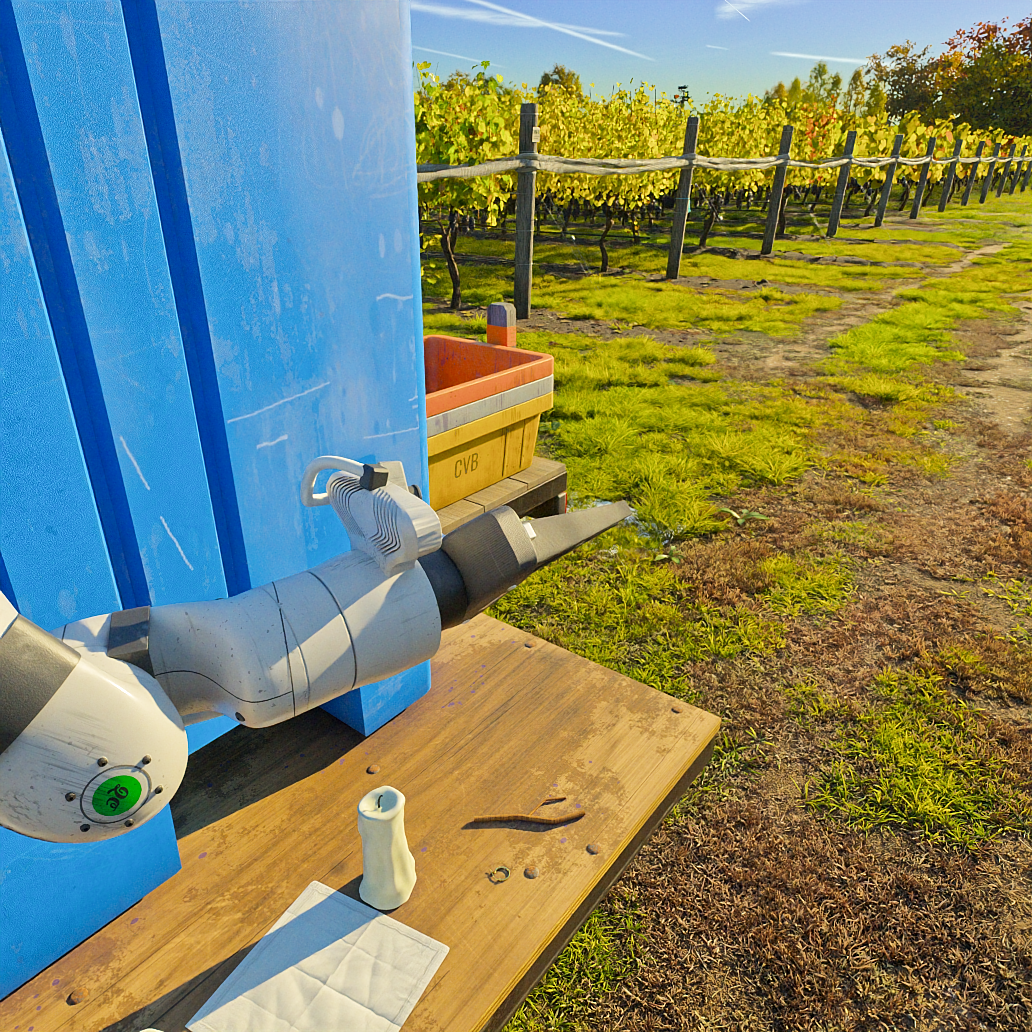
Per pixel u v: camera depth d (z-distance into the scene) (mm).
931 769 1717
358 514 408
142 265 571
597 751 955
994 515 2933
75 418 572
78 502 582
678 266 8372
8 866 625
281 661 363
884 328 5799
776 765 1731
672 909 1394
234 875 790
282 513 740
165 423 620
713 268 9332
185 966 701
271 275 659
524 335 5865
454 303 6913
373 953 711
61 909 677
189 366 635
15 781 288
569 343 5616
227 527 708
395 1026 652
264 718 368
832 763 1687
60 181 513
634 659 2096
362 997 674
